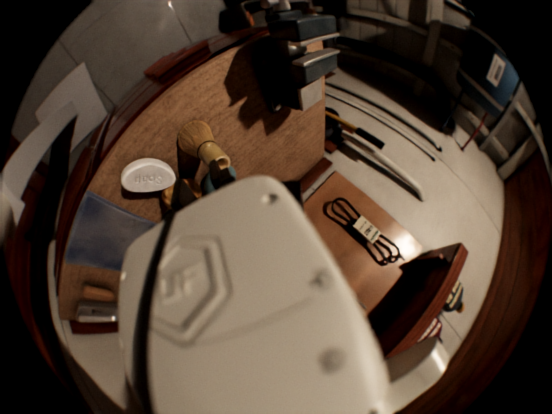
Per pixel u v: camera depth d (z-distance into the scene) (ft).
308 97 0.860
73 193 0.698
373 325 1.366
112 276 0.850
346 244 1.739
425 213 1.635
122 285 0.164
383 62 2.305
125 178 0.552
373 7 1.183
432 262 1.190
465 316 0.898
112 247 0.739
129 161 0.597
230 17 1.587
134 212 0.785
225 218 0.195
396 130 2.123
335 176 2.056
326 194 1.999
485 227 1.186
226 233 0.178
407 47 1.578
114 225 0.688
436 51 1.085
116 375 0.524
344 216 1.854
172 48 1.665
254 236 0.168
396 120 2.225
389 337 0.965
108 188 0.568
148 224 0.898
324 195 2.000
